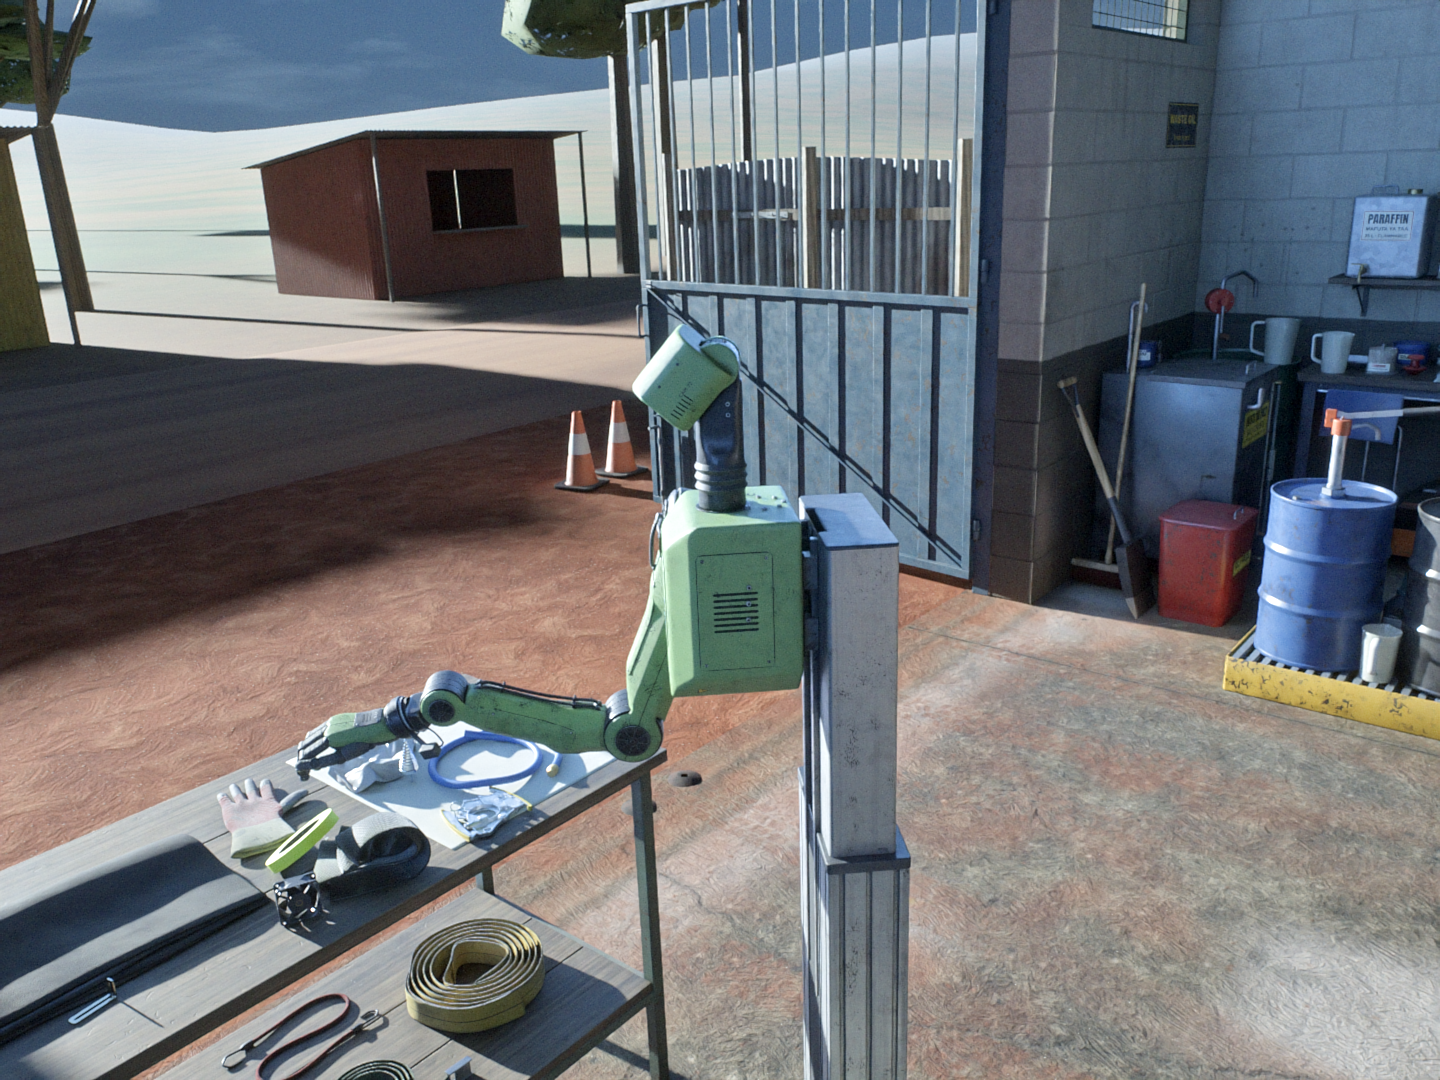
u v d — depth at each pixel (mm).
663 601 1662
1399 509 5509
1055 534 5065
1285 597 3970
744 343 5752
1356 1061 2432
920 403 5085
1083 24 4442
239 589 5565
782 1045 2535
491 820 1935
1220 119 5665
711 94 5498
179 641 4950
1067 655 4469
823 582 1429
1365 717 3848
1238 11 5495
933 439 5093
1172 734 3830
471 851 1859
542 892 3109
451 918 2518
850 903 1524
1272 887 3016
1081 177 4656
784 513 1438
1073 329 4847
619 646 4727
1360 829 3258
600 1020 2197
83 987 1555
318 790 2067
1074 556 5276
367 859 1775
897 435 5226
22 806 3657
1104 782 3552
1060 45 4324
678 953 2846
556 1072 2115
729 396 1417
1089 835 3277
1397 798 3406
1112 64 4706
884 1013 1582
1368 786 3476
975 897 3020
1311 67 5365
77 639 5014
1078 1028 2552
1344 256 5478
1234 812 3365
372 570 5767
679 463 6309
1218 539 4564
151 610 5329
